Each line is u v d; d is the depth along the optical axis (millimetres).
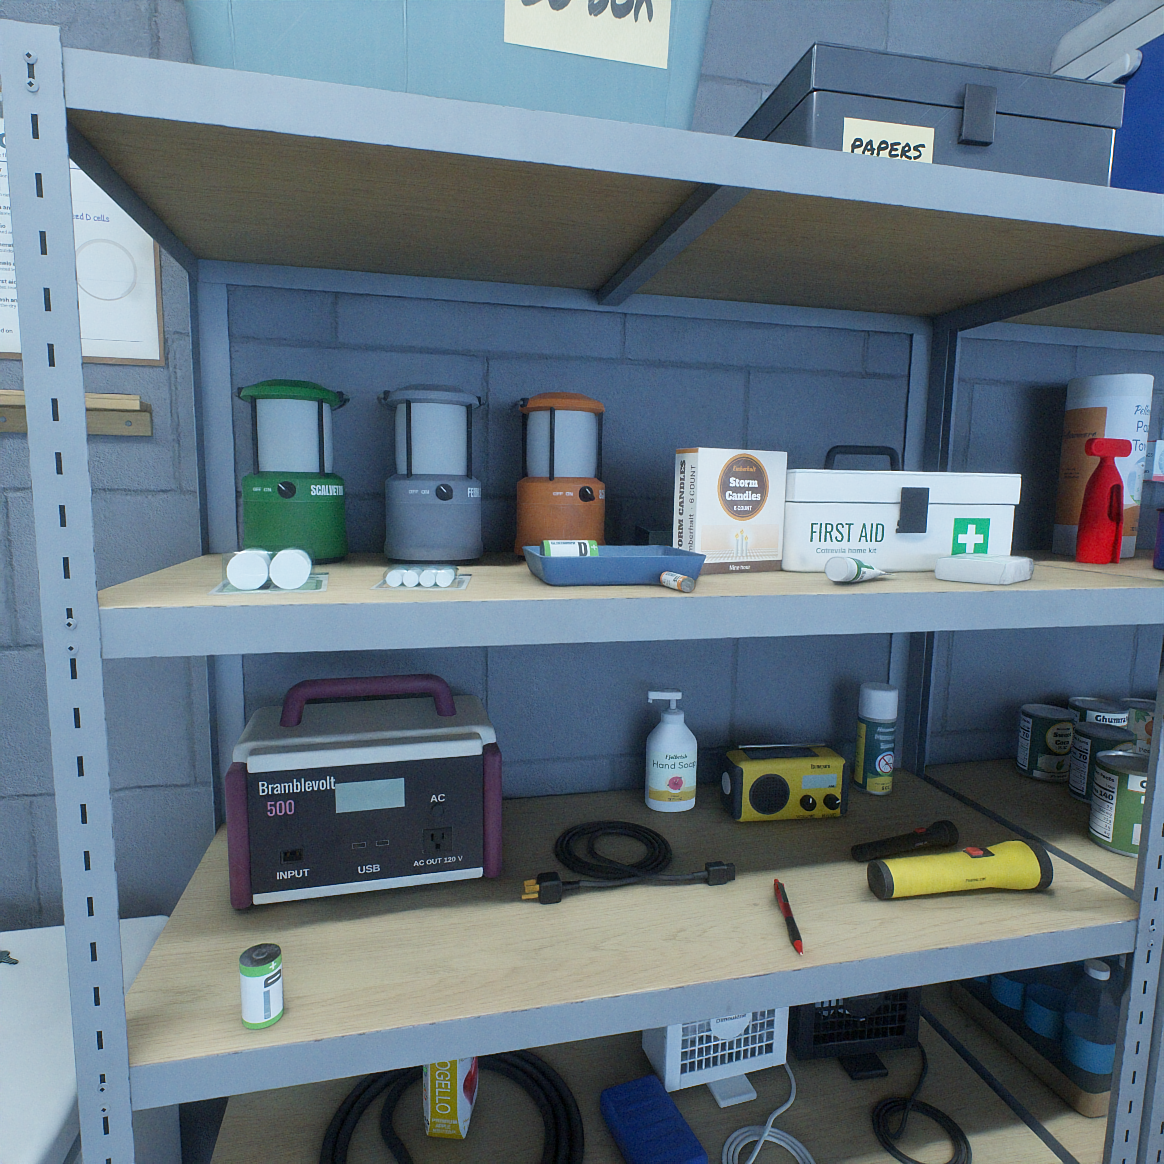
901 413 1191
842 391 1162
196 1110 1071
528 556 763
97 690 549
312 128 537
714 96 1059
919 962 759
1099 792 991
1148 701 1308
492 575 777
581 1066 1105
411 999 674
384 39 609
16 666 947
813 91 788
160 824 1011
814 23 1079
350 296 982
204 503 957
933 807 1106
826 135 717
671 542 912
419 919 799
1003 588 736
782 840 993
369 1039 634
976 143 743
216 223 800
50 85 496
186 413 955
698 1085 1074
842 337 1151
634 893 857
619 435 1089
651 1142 939
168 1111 915
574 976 710
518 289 1022
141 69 509
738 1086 1058
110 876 567
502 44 630
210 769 1017
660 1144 937
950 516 875
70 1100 661
